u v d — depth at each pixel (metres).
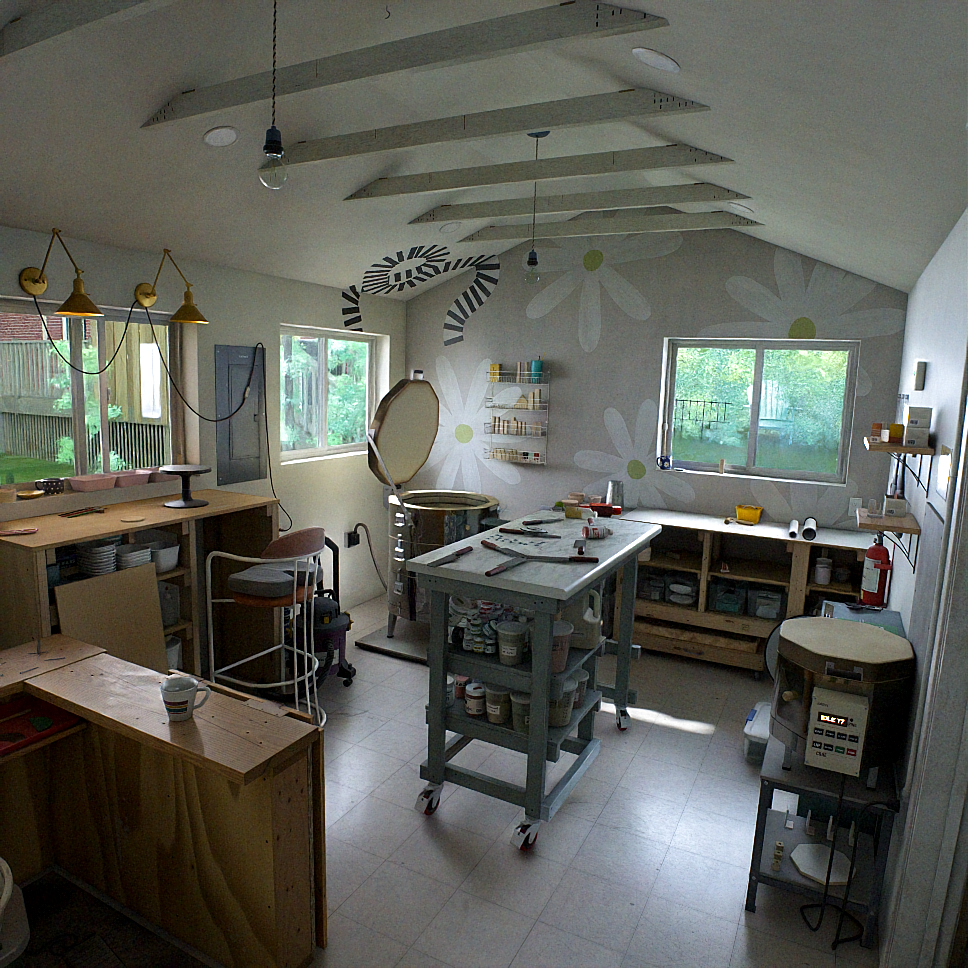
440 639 2.743
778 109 1.980
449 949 2.150
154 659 3.082
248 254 3.912
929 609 2.015
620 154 2.957
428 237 4.483
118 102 2.393
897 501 2.708
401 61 2.026
